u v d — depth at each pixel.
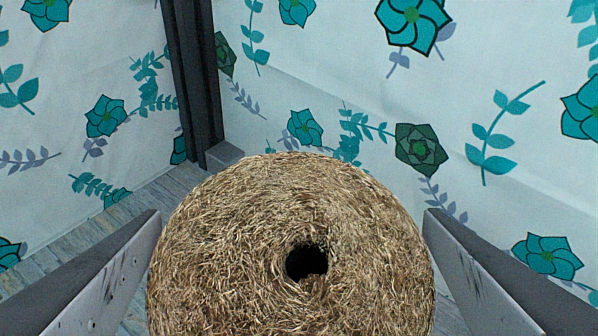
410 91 0.374
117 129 0.512
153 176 0.590
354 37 0.384
